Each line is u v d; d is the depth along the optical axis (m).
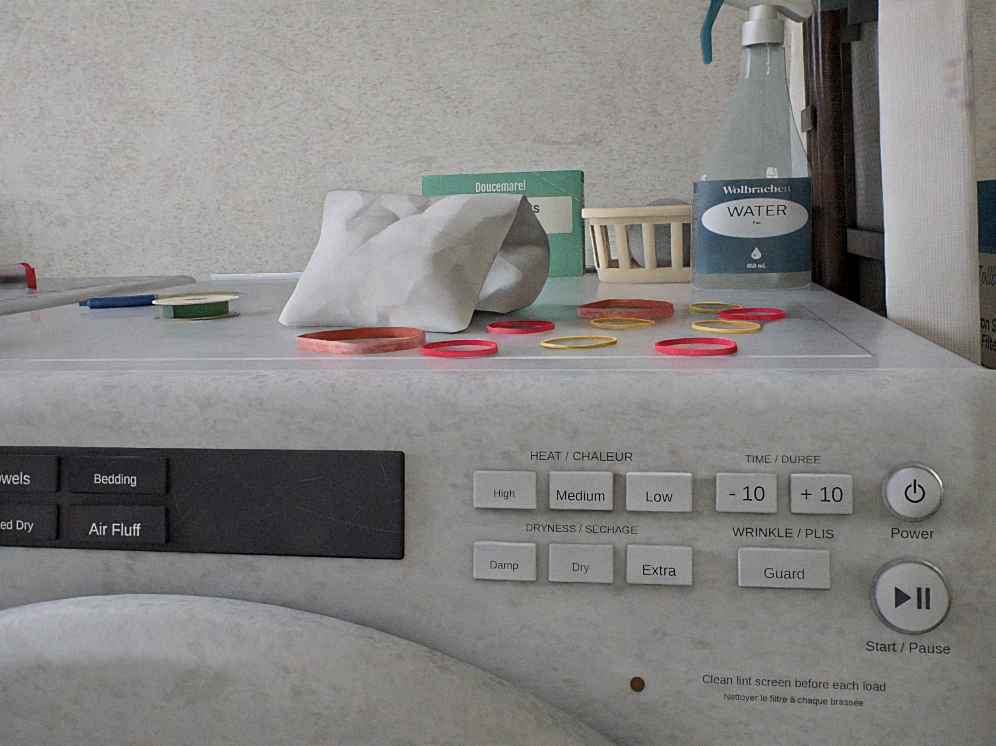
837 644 0.376
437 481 0.403
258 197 1.270
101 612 0.376
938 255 0.635
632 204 1.188
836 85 0.804
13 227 1.339
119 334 0.610
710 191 0.767
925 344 0.468
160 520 0.419
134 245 1.313
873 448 0.376
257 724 0.358
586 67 1.169
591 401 0.394
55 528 0.429
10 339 0.602
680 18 1.141
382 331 0.547
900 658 0.373
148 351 0.526
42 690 0.372
